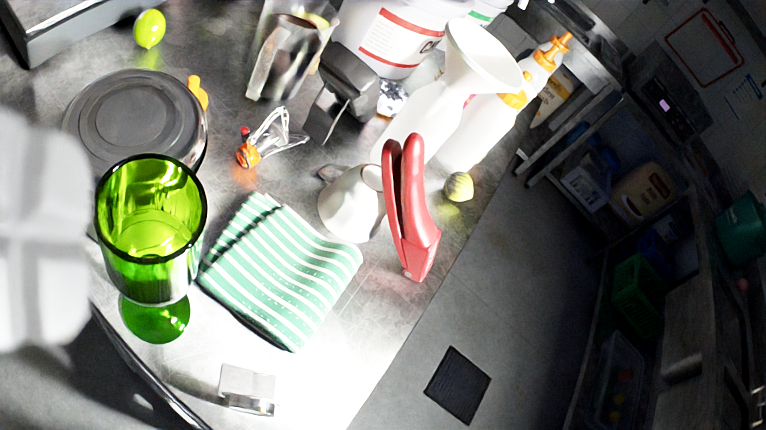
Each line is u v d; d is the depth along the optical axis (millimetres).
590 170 2242
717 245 1454
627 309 1895
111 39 481
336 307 455
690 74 1889
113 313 326
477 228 2020
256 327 393
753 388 1026
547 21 1774
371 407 1299
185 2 598
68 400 810
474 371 1569
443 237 589
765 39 1311
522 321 1840
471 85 439
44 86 386
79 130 272
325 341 427
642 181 2200
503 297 1861
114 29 493
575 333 1980
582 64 1844
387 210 472
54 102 387
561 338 1909
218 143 490
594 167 2294
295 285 411
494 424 1470
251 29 636
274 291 402
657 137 1772
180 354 343
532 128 2529
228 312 392
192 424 842
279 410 362
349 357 429
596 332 1758
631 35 2095
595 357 1664
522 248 2113
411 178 431
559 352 1851
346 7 657
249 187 481
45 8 349
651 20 1955
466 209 645
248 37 621
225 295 382
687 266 2234
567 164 2367
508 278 1943
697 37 1815
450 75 454
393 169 469
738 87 1786
